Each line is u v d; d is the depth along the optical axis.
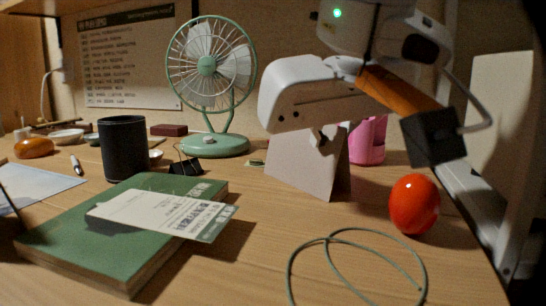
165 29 0.765
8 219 0.314
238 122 0.755
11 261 0.238
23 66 0.912
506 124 0.325
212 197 0.336
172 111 0.832
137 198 0.332
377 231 0.288
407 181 0.252
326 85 0.272
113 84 0.891
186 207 0.309
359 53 0.245
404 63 0.297
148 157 0.456
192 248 0.272
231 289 0.216
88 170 0.494
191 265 0.245
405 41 0.225
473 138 0.435
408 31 0.220
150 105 0.852
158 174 0.415
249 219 0.323
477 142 0.417
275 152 0.451
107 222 0.278
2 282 0.209
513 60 0.306
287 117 0.302
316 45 0.629
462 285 0.204
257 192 0.396
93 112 0.968
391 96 0.231
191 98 0.594
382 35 0.228
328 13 0.245
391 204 0.269
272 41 0.665
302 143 0.405
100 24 0.852
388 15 0.218
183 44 0.572
